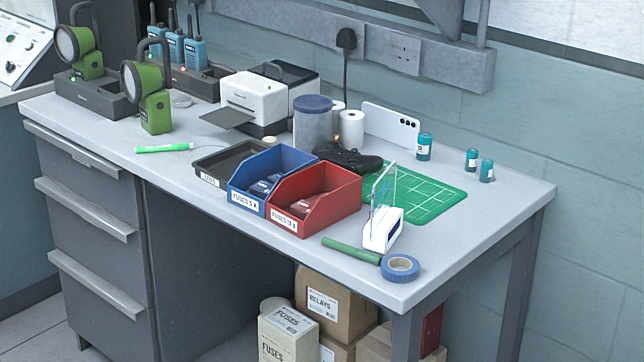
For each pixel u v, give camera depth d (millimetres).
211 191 1655
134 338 2140
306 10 1955
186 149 1817
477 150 1738
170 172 1725
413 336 1437
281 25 2032
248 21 2110
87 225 2087
